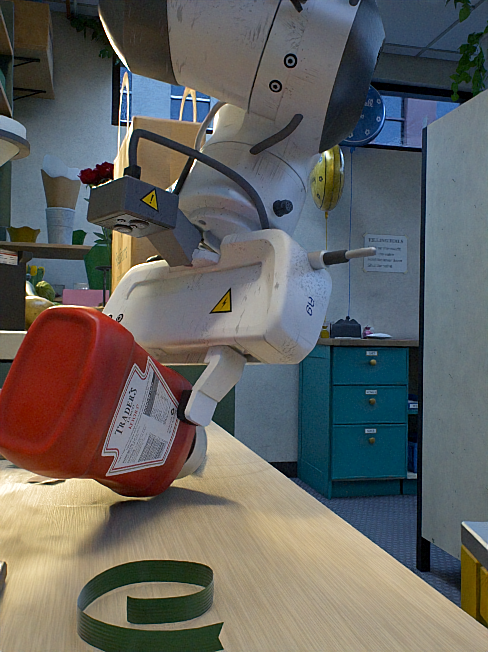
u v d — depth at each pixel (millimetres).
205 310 413
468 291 2235
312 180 3822
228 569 290
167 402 384
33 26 3226
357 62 395
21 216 3757
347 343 3563
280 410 4097
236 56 396
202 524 356
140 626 233
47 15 3240
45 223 3786
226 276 422
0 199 2151
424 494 2499
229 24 387
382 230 4267
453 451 2307
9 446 301
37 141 3781
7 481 449
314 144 454
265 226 441
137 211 395
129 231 424
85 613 243
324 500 3559
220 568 291
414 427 4287
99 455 328
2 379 815
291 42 387
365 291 4236
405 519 3226
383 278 4265
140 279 493
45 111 3793
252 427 4055
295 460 4116
